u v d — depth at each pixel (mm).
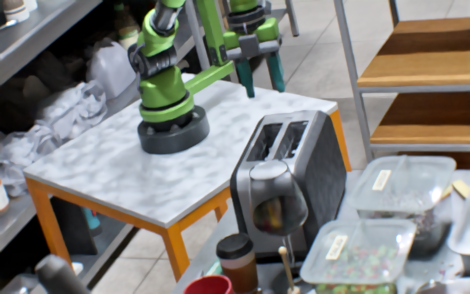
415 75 3408
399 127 3588
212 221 3846
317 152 1901
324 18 5422
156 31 2285
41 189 2514
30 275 3455
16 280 3454
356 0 5542
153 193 2266
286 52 5135
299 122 1977
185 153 2403
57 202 3593
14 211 3261
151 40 2305
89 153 2534
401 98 3784
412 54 3563
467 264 1686
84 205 2382
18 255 3773
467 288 1568
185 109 2413
